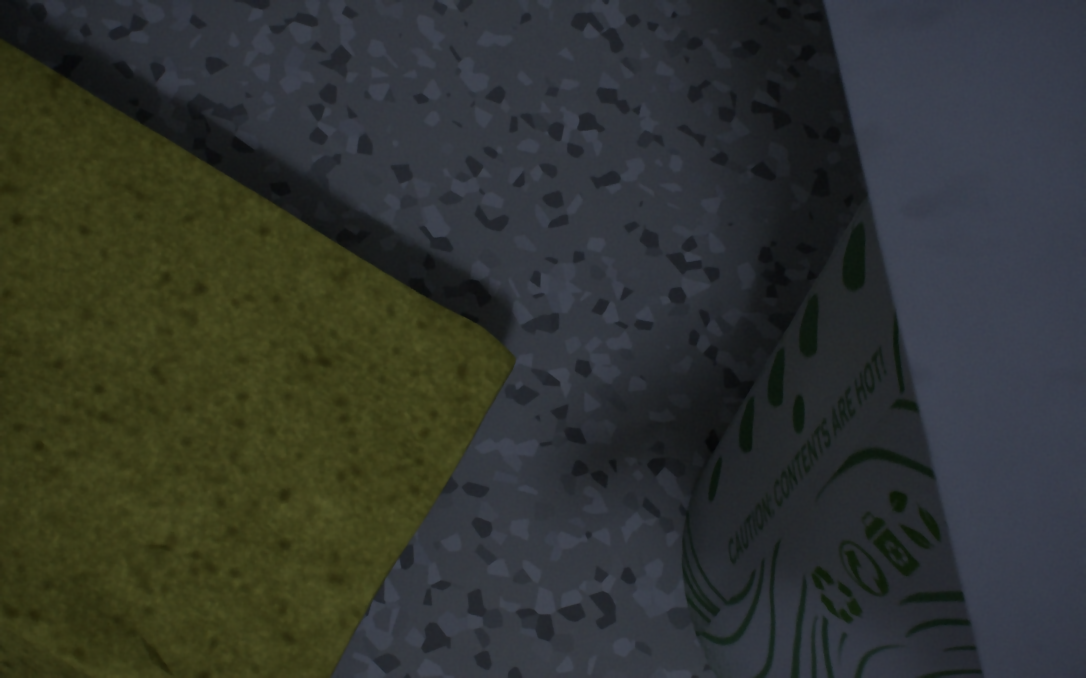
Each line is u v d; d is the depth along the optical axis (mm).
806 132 371
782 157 368
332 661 294
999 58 107
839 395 283
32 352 300
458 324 316
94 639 287
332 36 355
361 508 302
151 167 312
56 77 314
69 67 342
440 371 313
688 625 336
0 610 286
